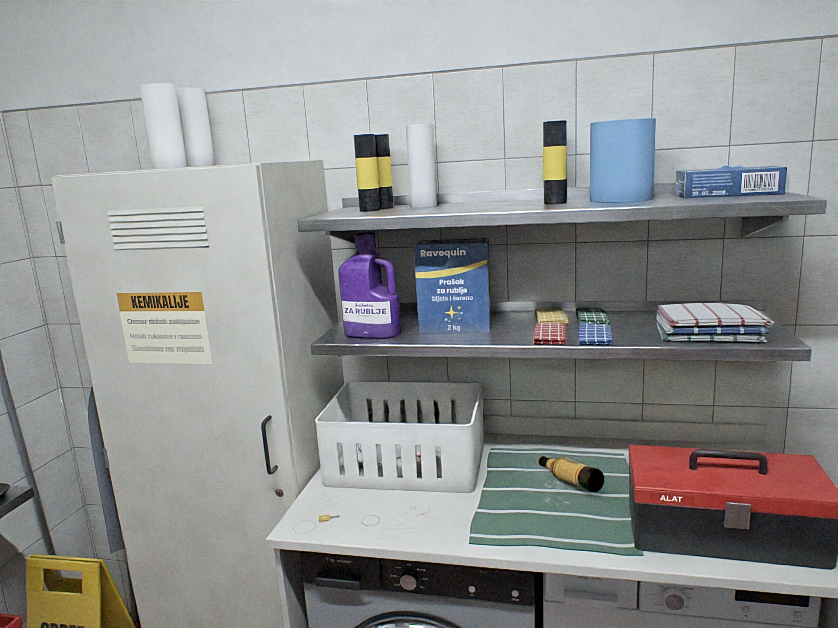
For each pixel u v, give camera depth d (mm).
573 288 1877
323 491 1739
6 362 2162
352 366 2103
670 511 1354
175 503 1837
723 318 1508
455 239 1750
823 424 1821
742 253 1751
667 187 1742
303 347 1788
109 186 1617
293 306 1723
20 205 2219
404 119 1858
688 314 1557
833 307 1735
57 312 2309
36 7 2021
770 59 1618
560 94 1748
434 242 1715
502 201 1827
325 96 1892
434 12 1764
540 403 1992
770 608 1388
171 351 1704
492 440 1986
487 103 1796
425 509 1620
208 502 1810
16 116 2138
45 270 2273
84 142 2107
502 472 1782
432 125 1742
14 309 2193
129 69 2006
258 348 1644
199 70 1956
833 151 1640
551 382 1967
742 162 1693
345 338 1743
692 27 1637
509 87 1772
